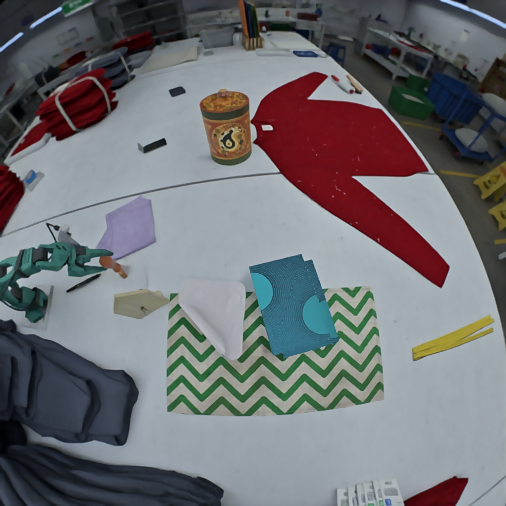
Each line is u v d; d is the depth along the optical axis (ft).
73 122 2.434
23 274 0.963
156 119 2.573
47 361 1.160
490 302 1.493
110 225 1.847
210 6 10.632
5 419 0.805
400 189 2.000
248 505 0.993
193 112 2.581
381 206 1.868
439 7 6.333
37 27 6.381
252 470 1.117
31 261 0.976
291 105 2.552
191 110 2.608
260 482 1.076
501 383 1.167
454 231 1.806
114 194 2.034
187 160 2.170
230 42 3.960
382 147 2.225
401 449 1.099
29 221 1.986
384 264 1.679
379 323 1.498
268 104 2.558
